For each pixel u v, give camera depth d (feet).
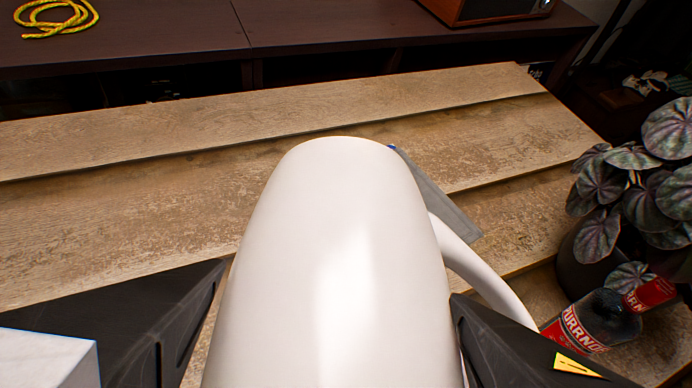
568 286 1.251
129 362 0.175
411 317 0.318
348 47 2.250
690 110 1.040
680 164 1.076
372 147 0.438
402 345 0.302
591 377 0.233
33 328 0.183
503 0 2.557
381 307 0.311
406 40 2.385
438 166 1.634
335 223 0.352
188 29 2.015
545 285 1.325
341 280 0.318
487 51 3.012
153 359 0.210
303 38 2.147
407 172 0.451
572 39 3.258
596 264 1.110
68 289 1.051
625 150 1.050
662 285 0.764
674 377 1.177
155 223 1.231
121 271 1.110
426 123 1.817
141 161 1.386
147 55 1.812
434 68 2.895
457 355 0.349
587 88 5.549
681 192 0.844
